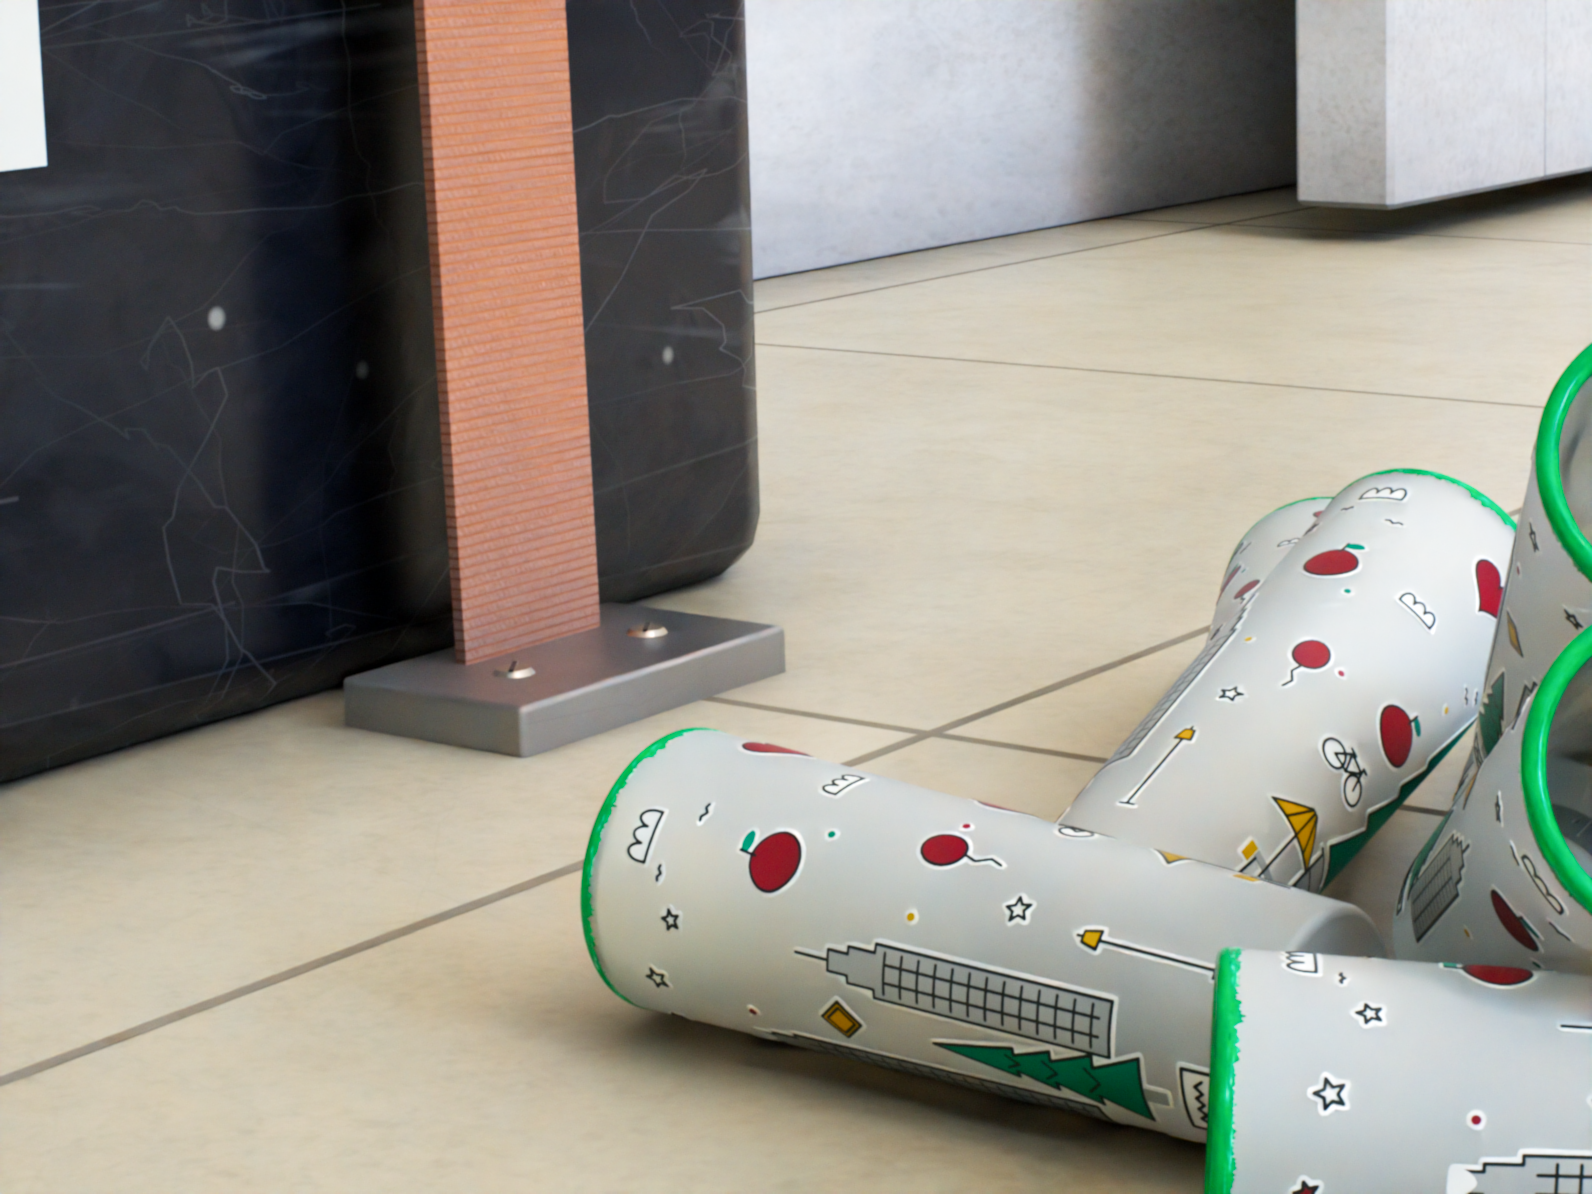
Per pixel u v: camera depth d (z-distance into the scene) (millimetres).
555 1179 314
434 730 474
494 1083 339
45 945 387
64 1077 343
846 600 560
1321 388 771
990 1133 322
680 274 552
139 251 457
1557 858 267
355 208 490
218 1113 332
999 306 929
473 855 419
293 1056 348
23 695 450
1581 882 267
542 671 484
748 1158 318
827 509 640
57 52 442
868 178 1040
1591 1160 266
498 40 483
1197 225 1125
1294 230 1104
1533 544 297
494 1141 323
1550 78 1137
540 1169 316
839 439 718
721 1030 353
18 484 445
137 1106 335
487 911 396
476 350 485
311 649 494
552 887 405
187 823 437
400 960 379
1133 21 1154
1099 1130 322
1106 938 311
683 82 547
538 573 500
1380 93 1045
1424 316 889
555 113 494
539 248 494
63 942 388
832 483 667
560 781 453
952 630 536
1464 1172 267
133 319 458
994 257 1046
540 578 501
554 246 497
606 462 542
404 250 499
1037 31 1107
